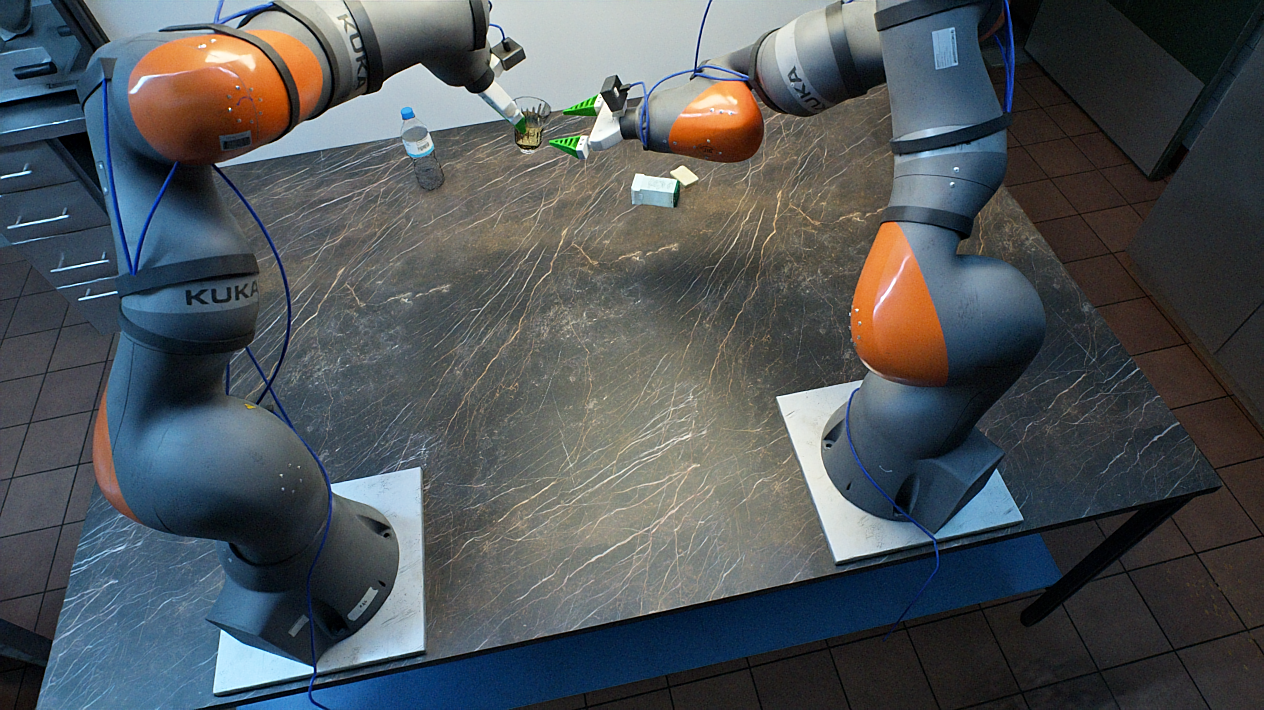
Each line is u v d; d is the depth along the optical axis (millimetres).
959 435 1050
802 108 1075
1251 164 1935
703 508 1228
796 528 1199
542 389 1387
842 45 993
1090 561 1535
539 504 1247
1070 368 1355
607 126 1259
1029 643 1821
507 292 1537
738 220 1629
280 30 792
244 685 1078
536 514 1236
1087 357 1368
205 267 775
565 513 1235
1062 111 3057
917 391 1050
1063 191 2772
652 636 1659
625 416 1342
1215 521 1980
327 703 1606
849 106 1854
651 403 1356
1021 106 3090
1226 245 2060
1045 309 1440
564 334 1463
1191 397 2213
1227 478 2052
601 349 1436
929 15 853
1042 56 3196
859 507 1194
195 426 825
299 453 894
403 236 1653
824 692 1780
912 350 903
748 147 1184
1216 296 2127
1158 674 1761
